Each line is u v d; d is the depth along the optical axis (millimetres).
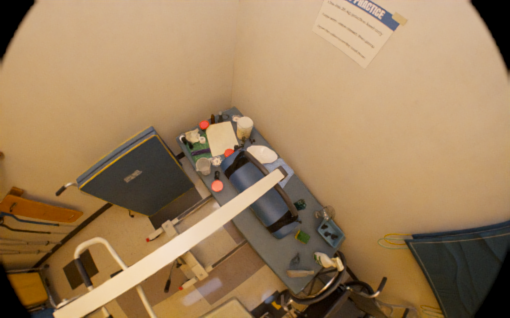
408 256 608
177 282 1155
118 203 888
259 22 631
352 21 345
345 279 1369
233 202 409
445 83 227
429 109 307
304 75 656
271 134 1207
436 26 163
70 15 201
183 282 1166
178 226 1365
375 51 355
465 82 172
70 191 746
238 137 1189
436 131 314
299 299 941
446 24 136
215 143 1151
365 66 415
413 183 466
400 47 285
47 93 315
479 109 162
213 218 368
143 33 482
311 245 976
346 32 388
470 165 235
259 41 721
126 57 515
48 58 237
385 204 643
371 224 795
